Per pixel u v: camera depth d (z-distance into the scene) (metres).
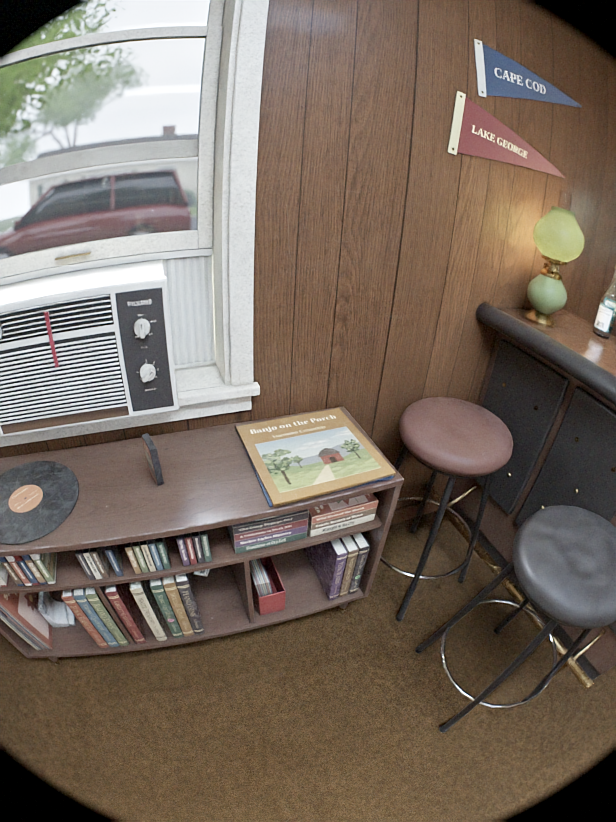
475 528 1.302
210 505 0.864
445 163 0.963
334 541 1.150
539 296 1.160
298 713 0.998
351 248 1.016
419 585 1.459
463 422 1.122
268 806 0.699
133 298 0.784
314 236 0.965
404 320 1.199
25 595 0.919
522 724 0.892
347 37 0.686
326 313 1.094
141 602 0.916
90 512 0.801
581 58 0.834
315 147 0.838
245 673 1.113
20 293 0.740
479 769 0.773
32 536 0.707
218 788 0.736
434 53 0.759
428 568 1.533
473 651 1.185
